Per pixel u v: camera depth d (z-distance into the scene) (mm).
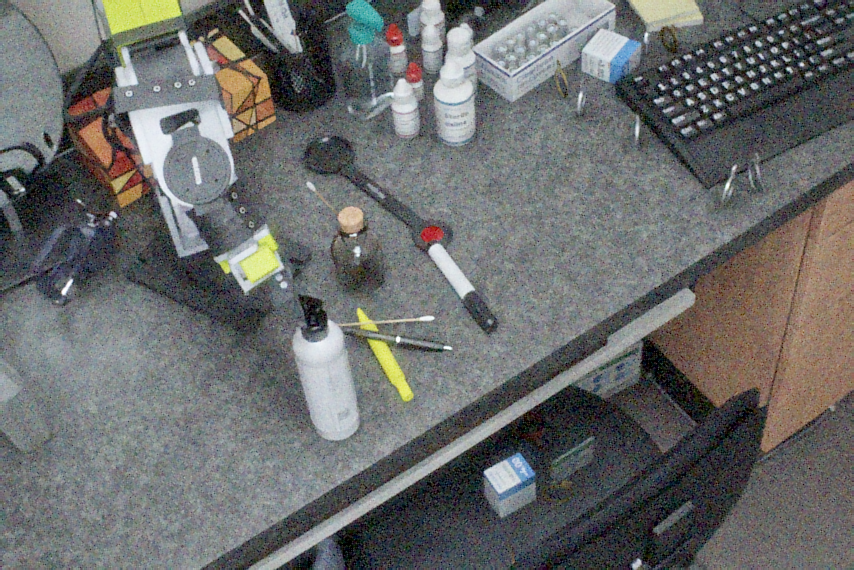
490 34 1698
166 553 1246
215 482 1294
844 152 1516
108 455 1324
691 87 1572
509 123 1588
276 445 1317
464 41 1548
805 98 1559
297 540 1391
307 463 1301
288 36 1602
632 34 1677
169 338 1416
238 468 1303
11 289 1480
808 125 1537
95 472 1312
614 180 1515
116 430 1343
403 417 1328
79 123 1541
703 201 1483
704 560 2052
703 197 1487
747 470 1306
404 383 1339
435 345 1370
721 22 1681
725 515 1333
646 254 1440
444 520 1531
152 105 1077
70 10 1512
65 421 1355
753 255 1801
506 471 1500
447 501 1547
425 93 1634
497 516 1528
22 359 1413
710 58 1610
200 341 1410
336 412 1275
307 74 1623
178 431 1337
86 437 1340
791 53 1605
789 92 1565
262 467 1302
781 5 1695
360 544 1533
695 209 1476
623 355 2194
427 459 1444
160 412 1354
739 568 2037
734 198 1482
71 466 1319
